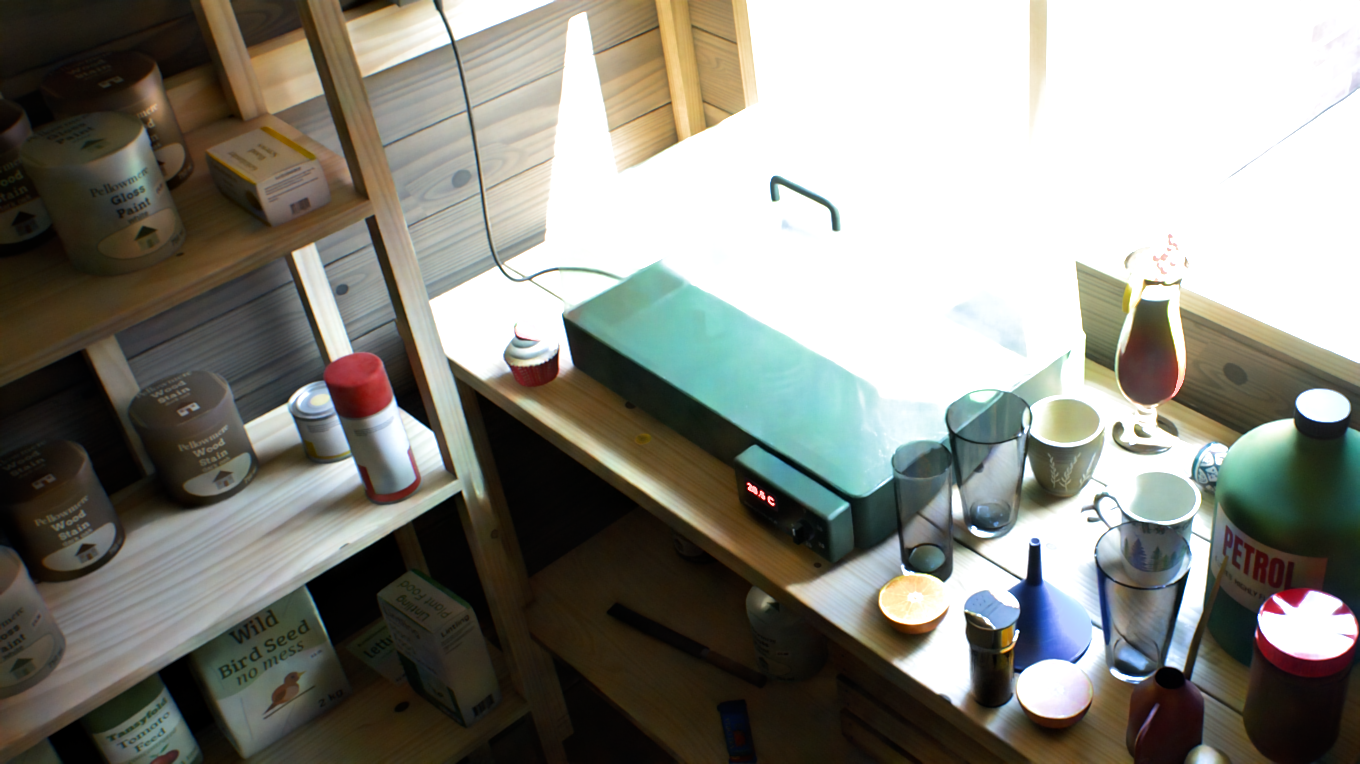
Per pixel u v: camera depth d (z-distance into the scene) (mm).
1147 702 1330
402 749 1978
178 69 1669
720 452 1694
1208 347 1739
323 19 1421
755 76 2040
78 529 1645
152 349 1783
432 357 1677
